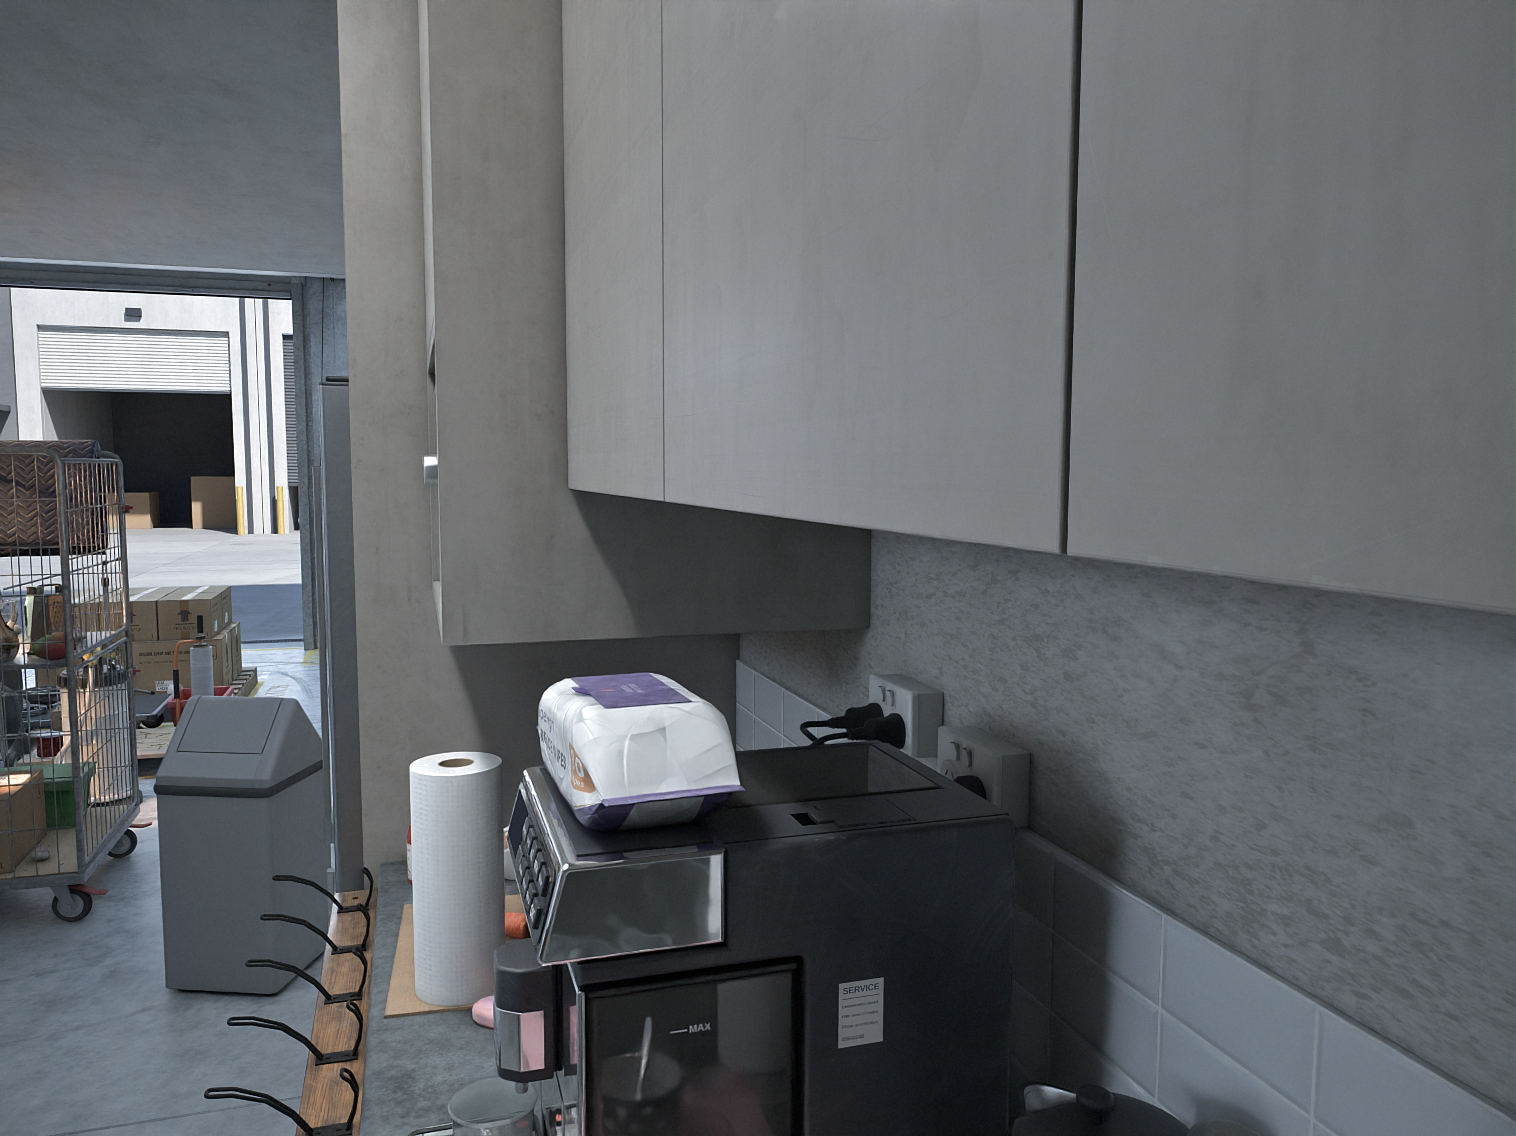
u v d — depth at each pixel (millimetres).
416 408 1736
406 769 1780
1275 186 224
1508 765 576
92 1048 2912
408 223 1708
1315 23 213
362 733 1754
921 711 1183
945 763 1103
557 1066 882
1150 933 851
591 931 751
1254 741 750
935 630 1205
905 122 388
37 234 4383
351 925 1630
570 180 1166
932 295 371
